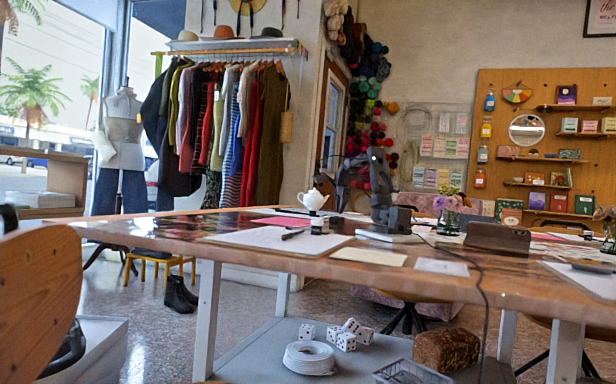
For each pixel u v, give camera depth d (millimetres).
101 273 3090
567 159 3272
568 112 3425
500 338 1461
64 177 2934
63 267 661
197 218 1081
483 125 3571
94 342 1360
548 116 3475
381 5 4010
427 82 3865
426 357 1331
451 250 895
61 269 653
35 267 567
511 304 525
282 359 1319
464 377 1303
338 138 3864
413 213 2076
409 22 3919
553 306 509
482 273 627
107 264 3388
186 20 3369
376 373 1163
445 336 1340
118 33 3625
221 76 2783
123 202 3329
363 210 4074
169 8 3951
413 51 3908
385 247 851
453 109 3787
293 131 3051
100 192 3233
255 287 3095
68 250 681
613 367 2137
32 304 552
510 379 1318
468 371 1350
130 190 3328
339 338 1454
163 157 2795
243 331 2183
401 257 726
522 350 2261
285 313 1745
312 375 1227
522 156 3392
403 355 1437
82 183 2876
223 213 1294
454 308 2366
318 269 614
